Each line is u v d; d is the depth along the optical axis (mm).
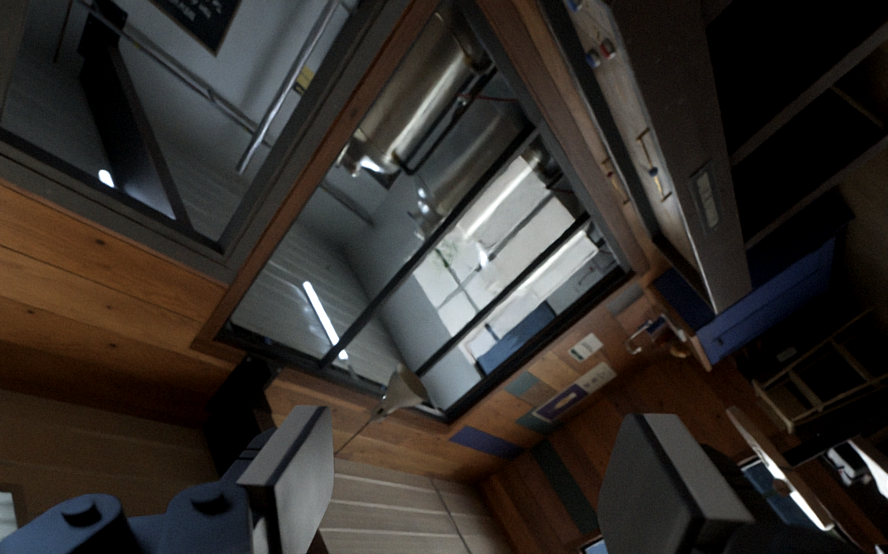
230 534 66
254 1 4780
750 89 1920
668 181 1892
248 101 5475
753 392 4302
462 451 5071
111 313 2336
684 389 4640
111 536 72
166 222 2089
